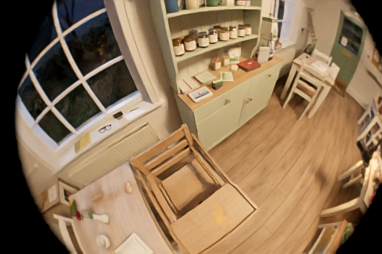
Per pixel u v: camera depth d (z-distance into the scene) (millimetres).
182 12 558
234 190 613
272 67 1231
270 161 1416
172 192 792
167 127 1354
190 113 966
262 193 1193
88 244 351
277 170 1331
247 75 1074
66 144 768
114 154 951
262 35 1123
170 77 933
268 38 1059
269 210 1062
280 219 972
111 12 525
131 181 684
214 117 1107
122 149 981
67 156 741
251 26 1008
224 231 483
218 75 1099
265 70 1174
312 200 1004
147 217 549
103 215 497
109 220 511
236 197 589
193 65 1060
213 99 944
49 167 583
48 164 569
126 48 748
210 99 919
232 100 1119
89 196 593
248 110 1524
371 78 1194
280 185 1213
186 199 758
